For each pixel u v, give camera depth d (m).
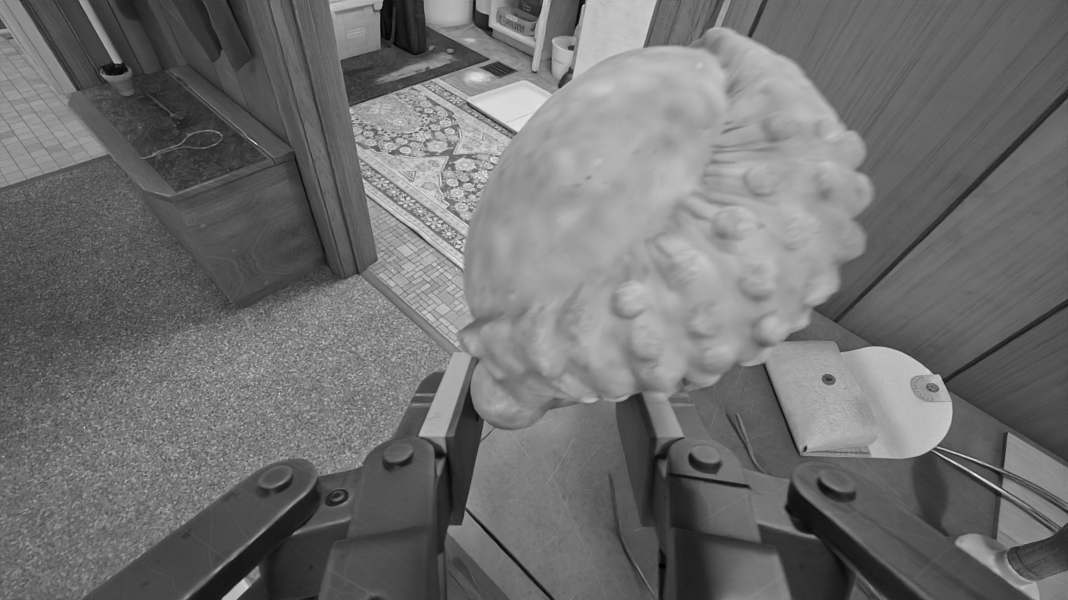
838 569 0.068
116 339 1.261
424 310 1.458
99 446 1.076
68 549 0.939
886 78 0.337
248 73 1.137
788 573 0.071
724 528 0.063
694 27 0.395
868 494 0.068
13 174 1.631
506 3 2.876
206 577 0.057
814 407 0.361
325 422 1.182
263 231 1.266
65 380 1.168
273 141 1.203
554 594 0.279
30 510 0.974
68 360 1.204
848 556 0.062
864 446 0.369
